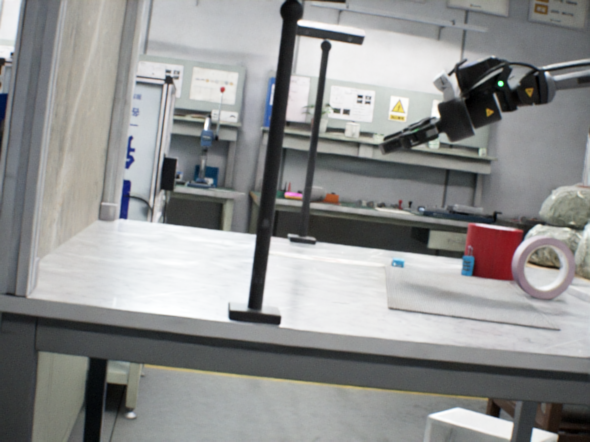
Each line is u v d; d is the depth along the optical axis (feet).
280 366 3.667
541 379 3.769
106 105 6.692
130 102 7.178
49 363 7.872
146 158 11.676
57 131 4.632
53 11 3.452
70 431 10.271
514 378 3.758
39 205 3.588
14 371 3.576
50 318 3.573
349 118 21.435
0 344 3.563
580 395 3.791
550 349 3.841
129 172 11.668
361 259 6.619
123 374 11.820
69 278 4.120
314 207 19.176
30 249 3.515
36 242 3.610
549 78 5.522
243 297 4.241
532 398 3.772
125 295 3.879
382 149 5.537
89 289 3.905
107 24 6.090
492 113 5.463
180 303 3.865
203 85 21.041
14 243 3.536
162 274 4.632
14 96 3.464
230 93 21.117
